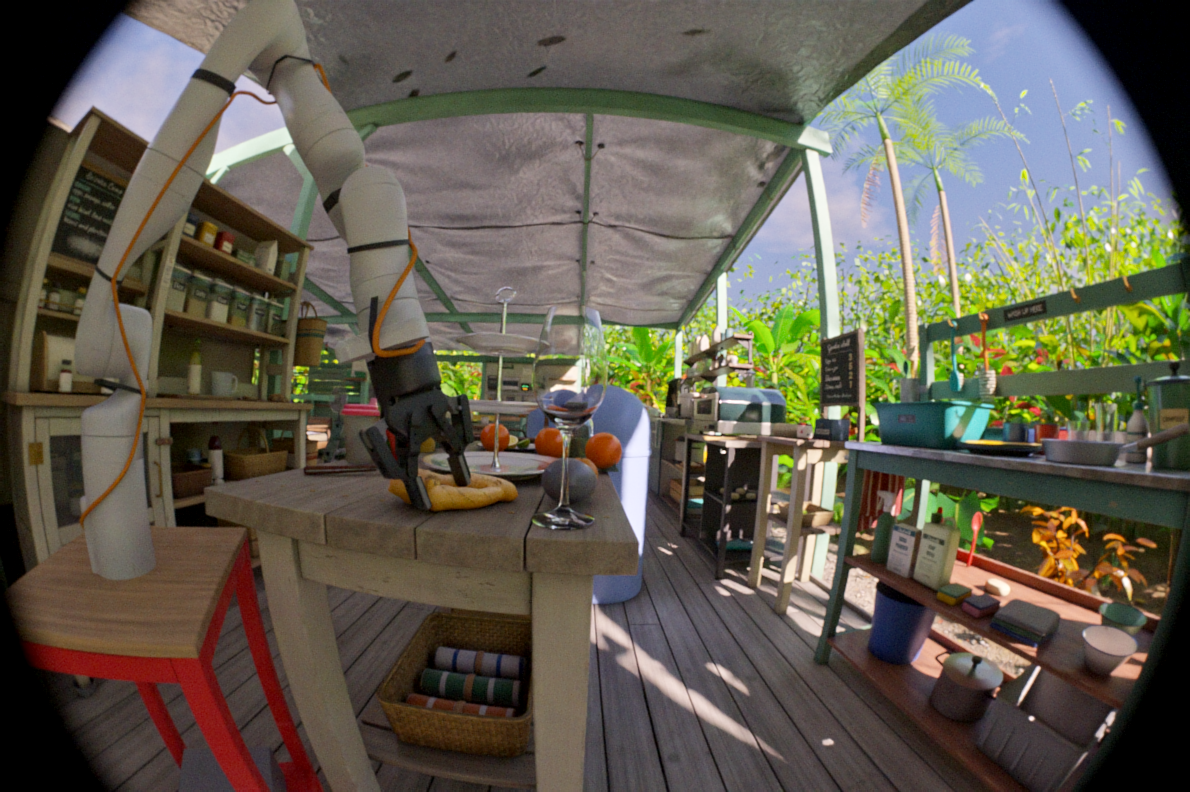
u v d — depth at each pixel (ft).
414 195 9.060
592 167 8.444
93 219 1.434
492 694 2.155
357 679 2.981
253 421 6.036
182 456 3.677
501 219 10.339
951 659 2.098
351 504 1.224
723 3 3.181
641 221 10.430
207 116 0.626
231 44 0.529
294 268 5.797
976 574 2.458
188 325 3.369
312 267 12.390
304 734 1.994
